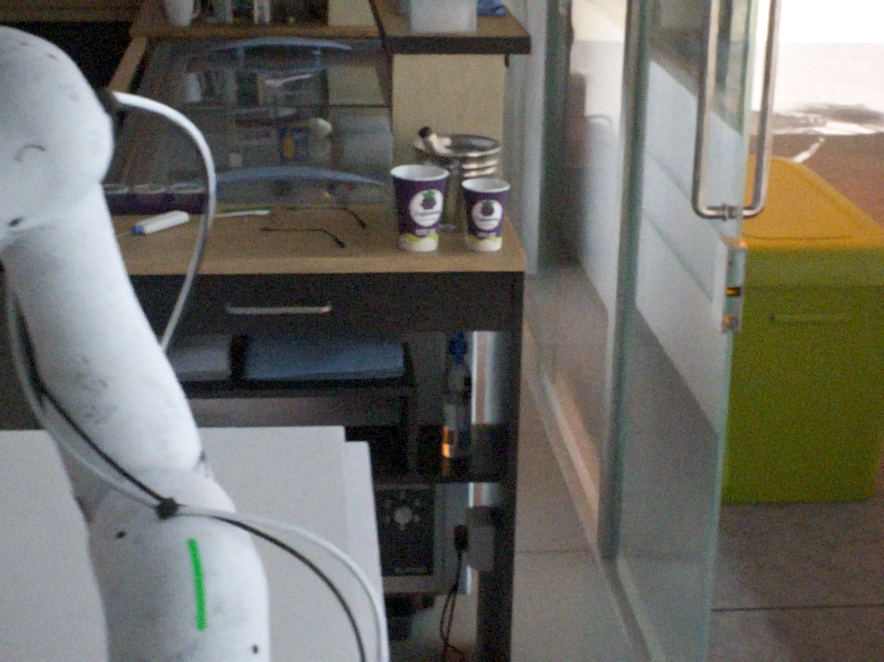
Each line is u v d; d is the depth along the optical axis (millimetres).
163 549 1340
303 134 4228
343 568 1885
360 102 4423
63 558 1896
